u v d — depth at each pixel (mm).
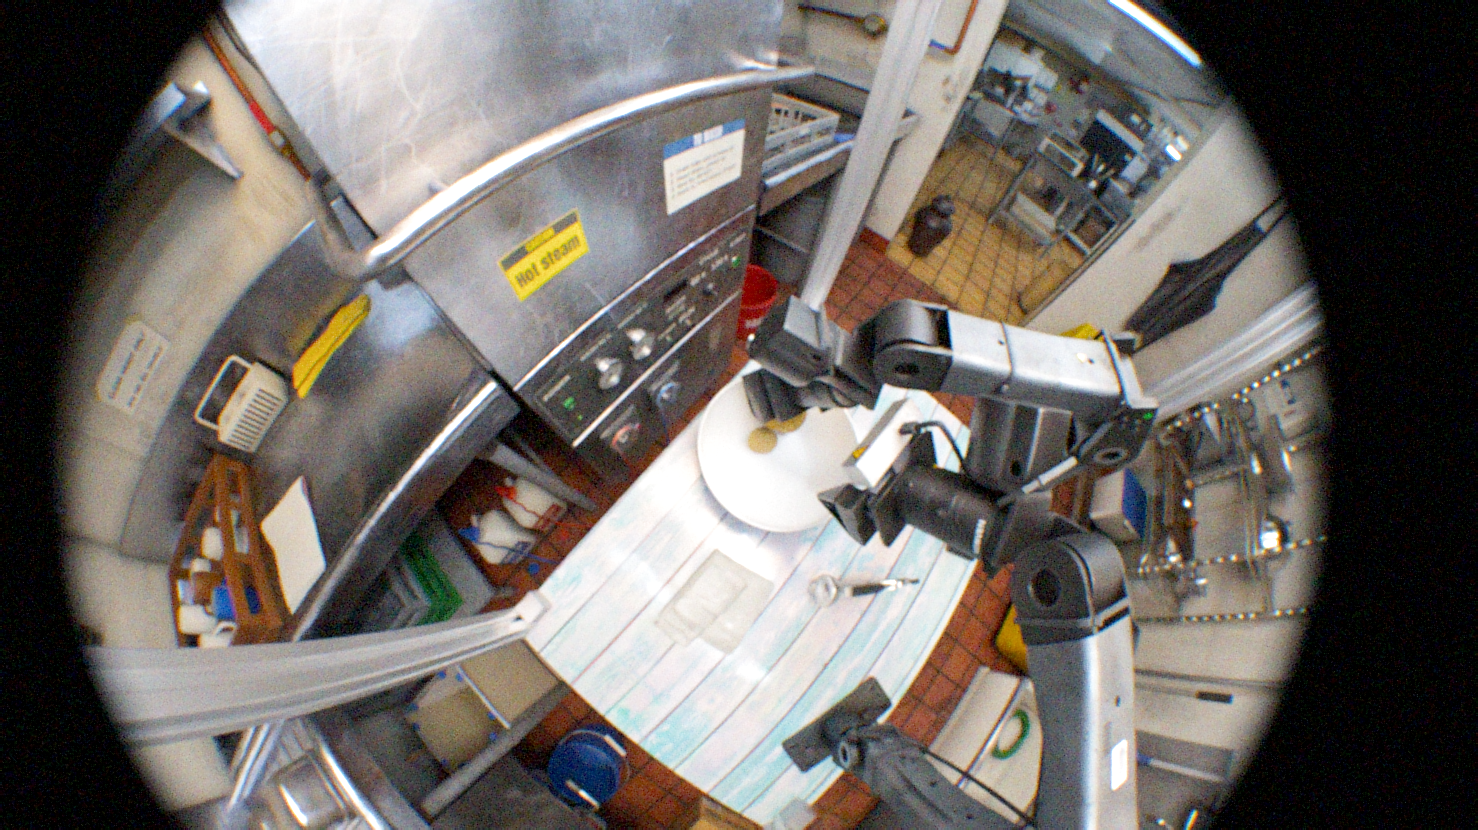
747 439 555
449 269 270
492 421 467
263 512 394
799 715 411
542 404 551
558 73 195
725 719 414
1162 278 546
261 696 68
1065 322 1135
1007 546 167
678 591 486
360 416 467
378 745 584
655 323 673
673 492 540
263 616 284
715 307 842
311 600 299
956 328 211
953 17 490
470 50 129
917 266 1769
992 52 1963
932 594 468
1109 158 1443
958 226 2011
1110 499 887
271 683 79
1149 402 116
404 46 92
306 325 507
